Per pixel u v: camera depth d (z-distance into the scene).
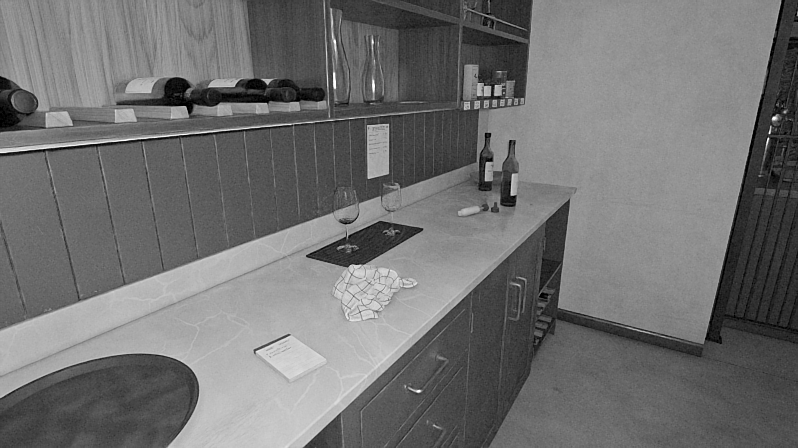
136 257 1.001
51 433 0.669
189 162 1.075
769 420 1.916
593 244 2.569
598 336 2.597
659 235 2.363
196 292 1.141
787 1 2.012
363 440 0.842
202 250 1.145
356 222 1.690
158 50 0.972
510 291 1.573
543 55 2.463
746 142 2.056
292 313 1.044
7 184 0.781
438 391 1.140
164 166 1.023
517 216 1.825
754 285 2.376
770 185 2.477
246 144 1.210
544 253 2.523
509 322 1.629
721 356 2.386
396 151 1.864
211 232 1.159
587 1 2.276
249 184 1.241
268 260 1.337
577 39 2.347
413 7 1.325
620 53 2.253
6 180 0.778
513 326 1.688
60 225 0.863
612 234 2.496
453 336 1.157
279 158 1.320
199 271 1.139
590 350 2.458
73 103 0.851
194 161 1.086
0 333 0.799
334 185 1.556
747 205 2.292
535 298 1.938
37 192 0.821
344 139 1.562
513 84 2.315
